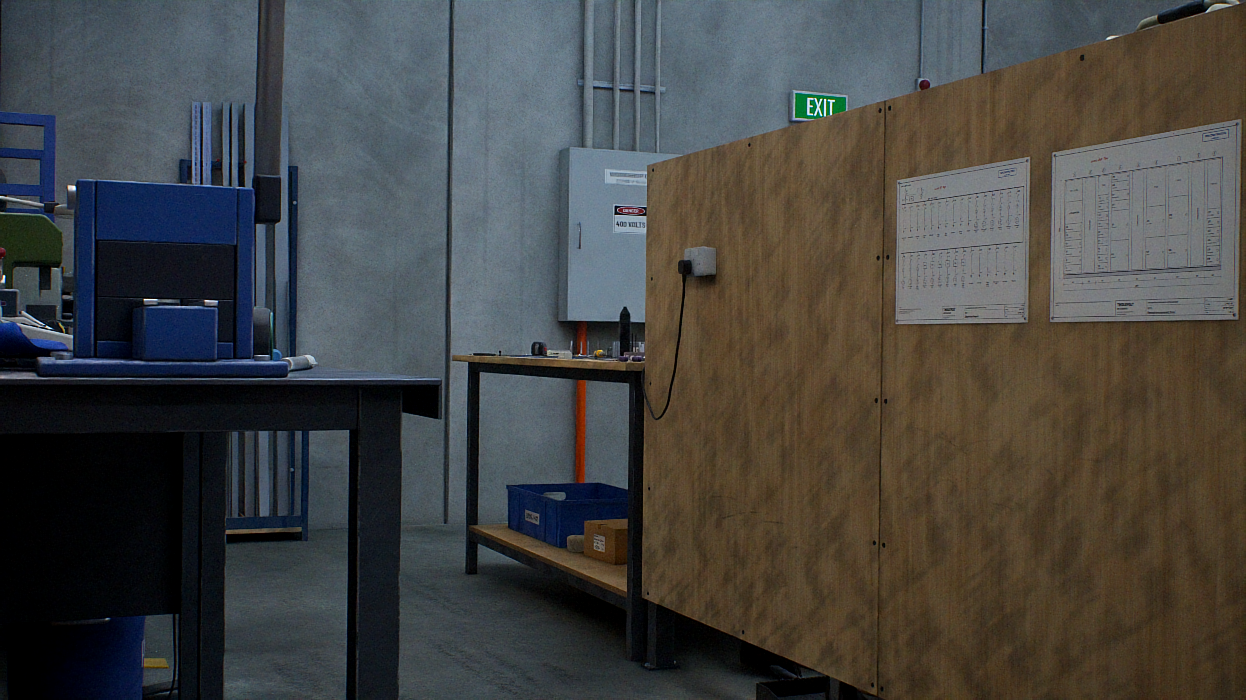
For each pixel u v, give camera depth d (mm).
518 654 4277
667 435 3980
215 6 6841
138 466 2608
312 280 7035
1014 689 2587
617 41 7597
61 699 3056
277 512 6673
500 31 7400
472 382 5730
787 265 3366
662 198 4026
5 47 6483
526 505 5464
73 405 1165
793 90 8030
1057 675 2480
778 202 3409
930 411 2833
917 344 2876
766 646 3444
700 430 3788
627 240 7539
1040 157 2534
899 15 8351
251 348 1342
